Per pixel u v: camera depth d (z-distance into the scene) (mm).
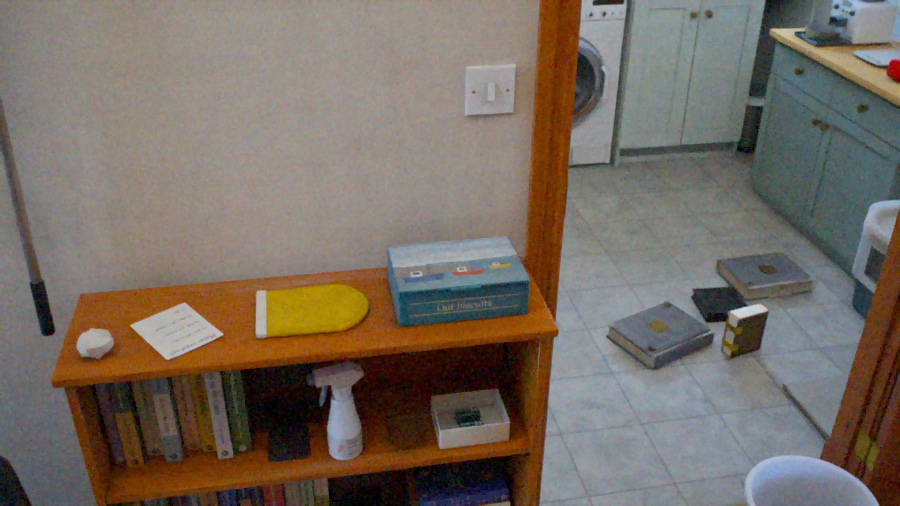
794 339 2906
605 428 2510
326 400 1647
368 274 1539
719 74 3996
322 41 1368
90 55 1311
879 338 2004
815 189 3398
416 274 1404
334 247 1556
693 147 4233
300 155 1456
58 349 1555
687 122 4082
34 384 1582
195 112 1386
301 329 1369
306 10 1339
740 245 3482
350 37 1373
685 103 4030
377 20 1367
